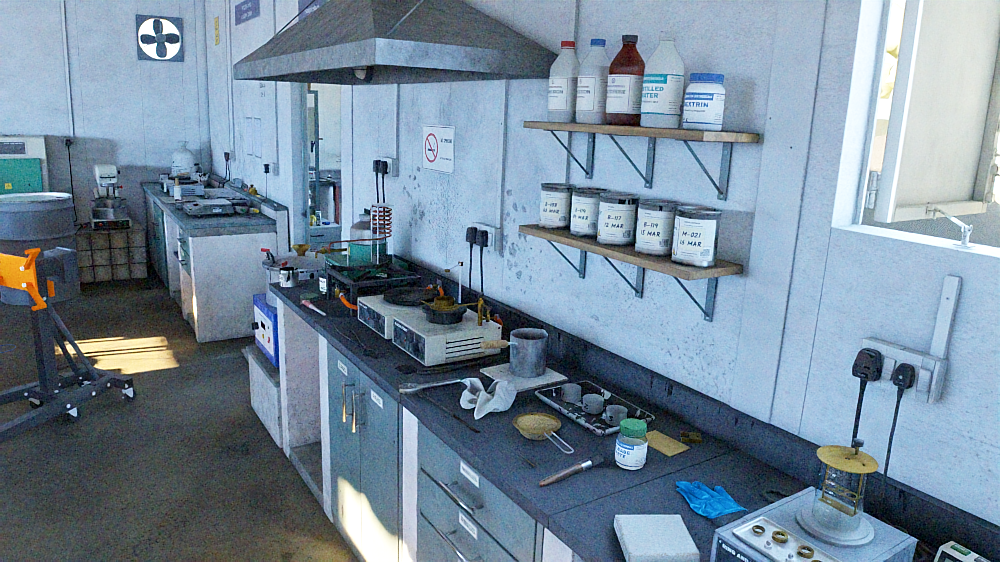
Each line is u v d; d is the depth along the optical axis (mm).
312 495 2994
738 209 1693
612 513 1421
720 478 1577
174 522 2737
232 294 4888
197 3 6902
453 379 2083
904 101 1462
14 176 5794
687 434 1785
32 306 3207
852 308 1464
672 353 1928
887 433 1421
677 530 1314
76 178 6670
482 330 2258
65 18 6315
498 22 2473
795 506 1297
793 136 1536
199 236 4678
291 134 4767
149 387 4037
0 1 6003
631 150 1988
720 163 1725
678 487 1532
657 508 1445
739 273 1690
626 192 2022
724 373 1778
